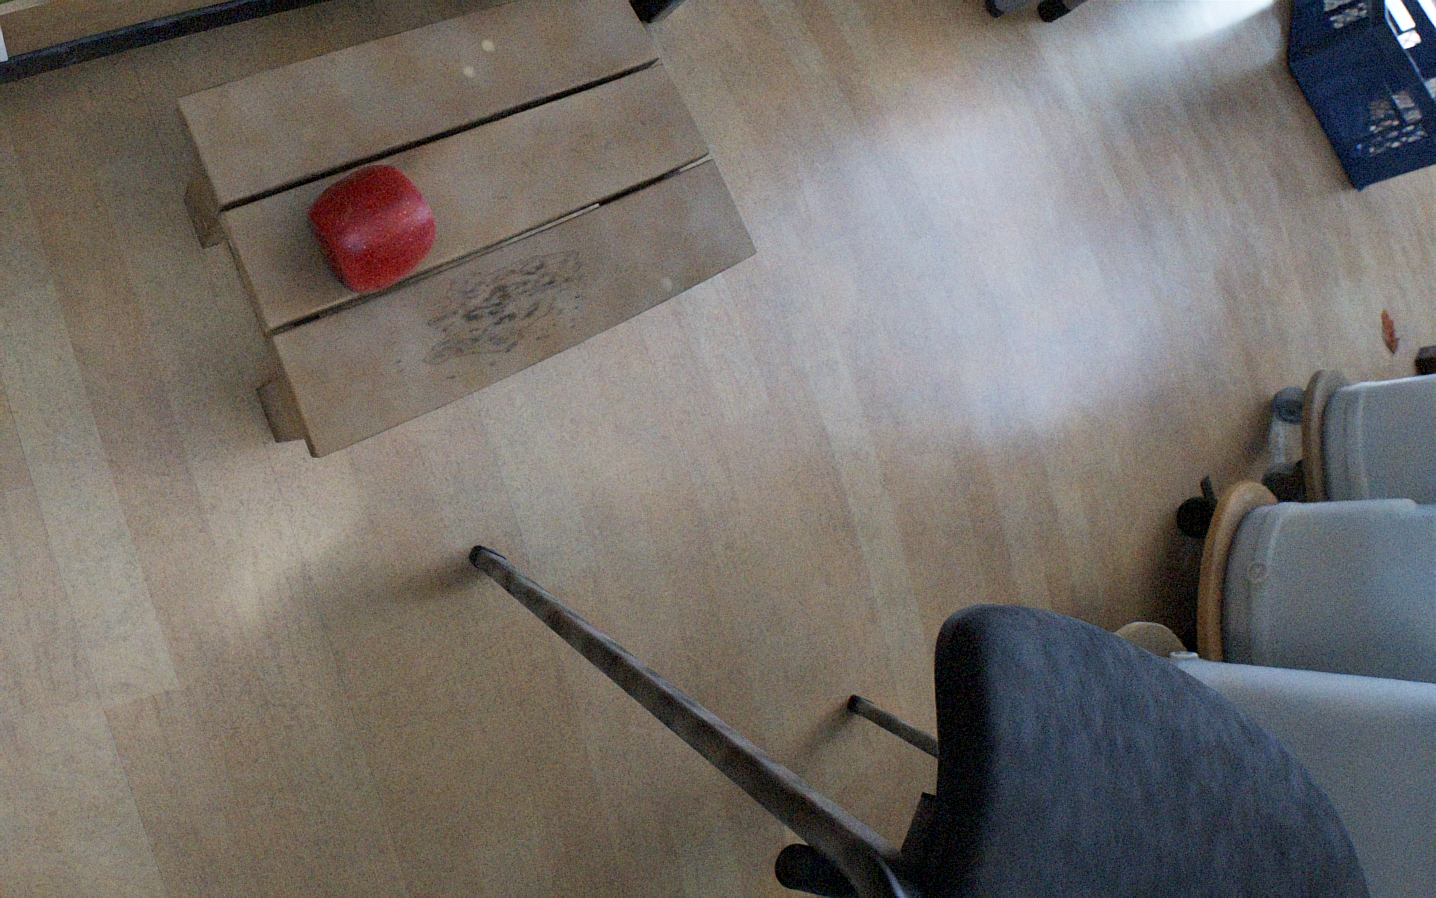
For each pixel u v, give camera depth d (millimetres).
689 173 530
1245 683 355
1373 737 223
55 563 639
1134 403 687
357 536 650
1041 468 663
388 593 636
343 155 524
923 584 628
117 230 724
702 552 645
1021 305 726
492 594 636
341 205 449
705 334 708
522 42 556
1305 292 751
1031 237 755
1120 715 197
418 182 520
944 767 192
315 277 500
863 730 584
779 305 719
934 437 677
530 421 681
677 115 544
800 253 737
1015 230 757
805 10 834
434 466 669
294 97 535
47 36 483
